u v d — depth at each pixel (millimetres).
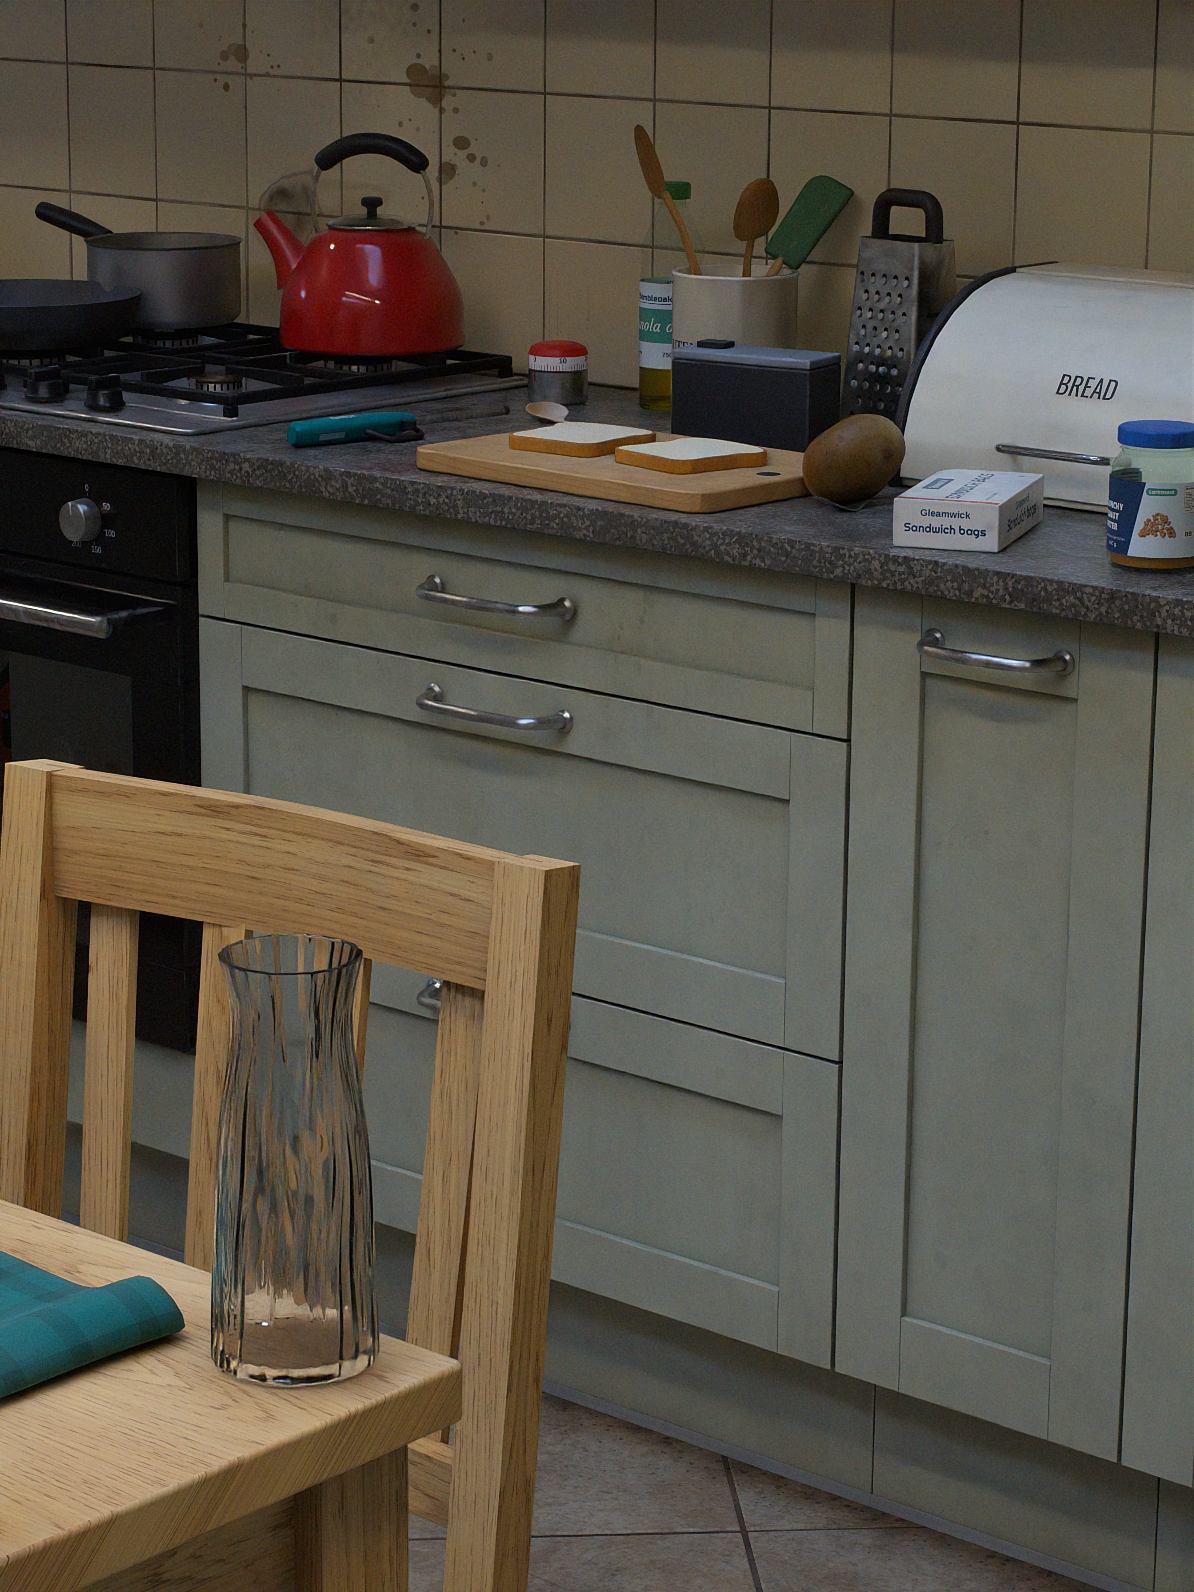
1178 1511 3207
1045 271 3479
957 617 3111
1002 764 3117
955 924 3179
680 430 3633
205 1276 1926
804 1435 3470
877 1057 3250
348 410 3836
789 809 3275
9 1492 1671
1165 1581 3229
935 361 3406
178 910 2236
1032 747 3094
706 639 3302
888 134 3746
